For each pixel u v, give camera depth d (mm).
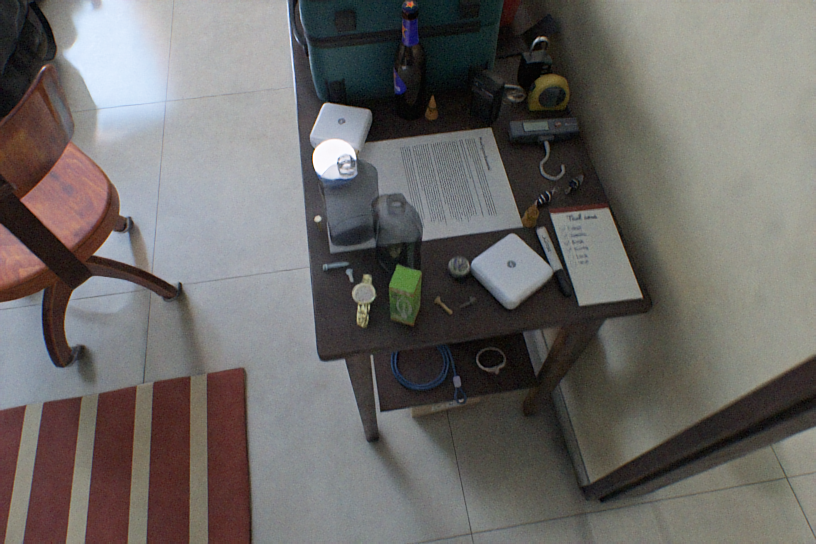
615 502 1399
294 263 1757
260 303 1687
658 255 896
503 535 1362
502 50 1173
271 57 2248
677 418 908
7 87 2009
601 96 1013
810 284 599
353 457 1457
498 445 1471
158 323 1655
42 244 1120
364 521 1380
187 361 1594
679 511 1388
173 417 1503
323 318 865
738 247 704
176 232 1819
